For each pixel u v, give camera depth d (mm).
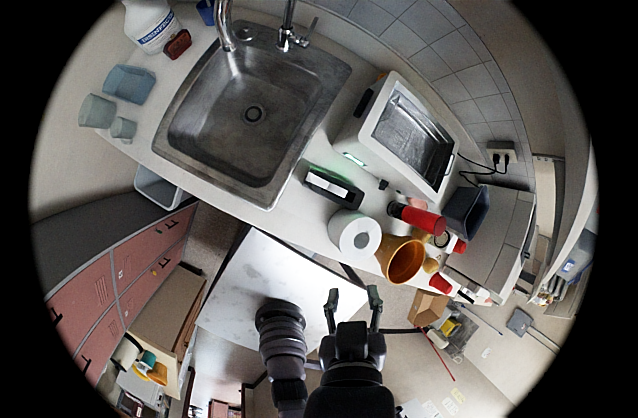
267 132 562
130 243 433
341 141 370
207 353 1516
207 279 1341
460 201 520
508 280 325
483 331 1528
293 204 458
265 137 564
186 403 839
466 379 924
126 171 548
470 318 1934
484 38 113
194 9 235
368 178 487
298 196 457
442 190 358
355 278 806
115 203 466
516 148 283
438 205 573
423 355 1523
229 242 1324
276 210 452
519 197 367
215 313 563
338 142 390
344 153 413
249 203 433
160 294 787
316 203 470
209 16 236
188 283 1064
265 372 1748
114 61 160
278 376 336
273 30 334
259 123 548
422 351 1616
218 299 554
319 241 494
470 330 1782
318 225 484
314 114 419
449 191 575
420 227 381
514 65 102
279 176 434
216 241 1299
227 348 1549
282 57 365
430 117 327
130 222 472
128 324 398
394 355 1453
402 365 1285
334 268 1569
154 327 550
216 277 911
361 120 307
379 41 312
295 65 381
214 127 517
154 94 302
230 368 1644
